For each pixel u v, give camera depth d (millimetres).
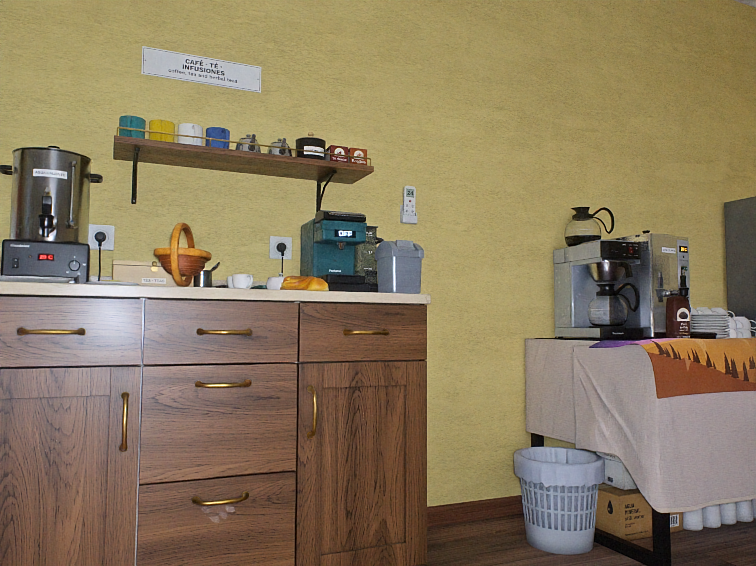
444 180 2574
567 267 2637
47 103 1992
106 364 1504
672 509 1998
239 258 2210
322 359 1727
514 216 2707
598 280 2522
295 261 2293
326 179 2270
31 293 1435
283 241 2270
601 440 2212
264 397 1655
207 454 1587
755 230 3056
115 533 1489
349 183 2383
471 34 2674
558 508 2146
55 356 1461
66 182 1756
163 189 2120
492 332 2623
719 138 3273
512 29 2765
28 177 1723
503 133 2710
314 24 2382
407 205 2470
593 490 2173
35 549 1427
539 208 2764
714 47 3302
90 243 2009
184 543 1551
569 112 2869
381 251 1899
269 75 2297
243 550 1608
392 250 1839
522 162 2742
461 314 2567
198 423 1582
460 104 2629
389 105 2492
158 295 1547
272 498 1647
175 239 1628
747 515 2516
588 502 2160
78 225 1786
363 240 1972
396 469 1805
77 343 1482
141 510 1516
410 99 2533
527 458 2220
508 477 2611
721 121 3288
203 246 2162
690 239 3139
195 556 1560
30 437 1437
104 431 1501
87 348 1490
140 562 1508
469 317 2582
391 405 1812
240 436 1623
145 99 2114
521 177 2735
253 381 1645
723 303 3208
